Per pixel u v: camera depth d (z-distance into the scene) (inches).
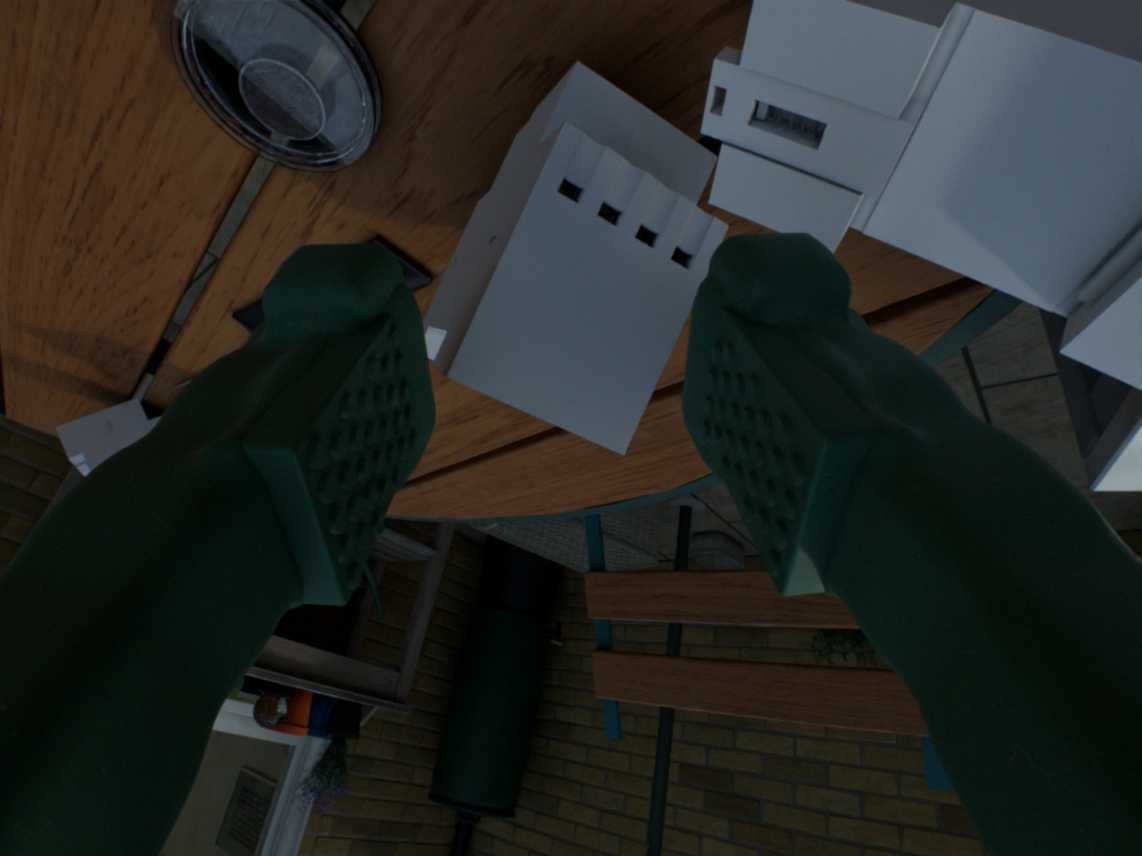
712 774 85.17
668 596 29.40
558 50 5.29
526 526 81.52
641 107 4.67
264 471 2.10
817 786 76.18
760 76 3.16
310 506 2.18
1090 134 2.68
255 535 2.09
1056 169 2.87
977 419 2.25
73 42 5.99
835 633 78.36
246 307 9.79
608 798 93.08
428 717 105.16
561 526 85.11
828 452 2.07
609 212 4.22
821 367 2.44
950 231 3.45
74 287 10.37
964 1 2.63
